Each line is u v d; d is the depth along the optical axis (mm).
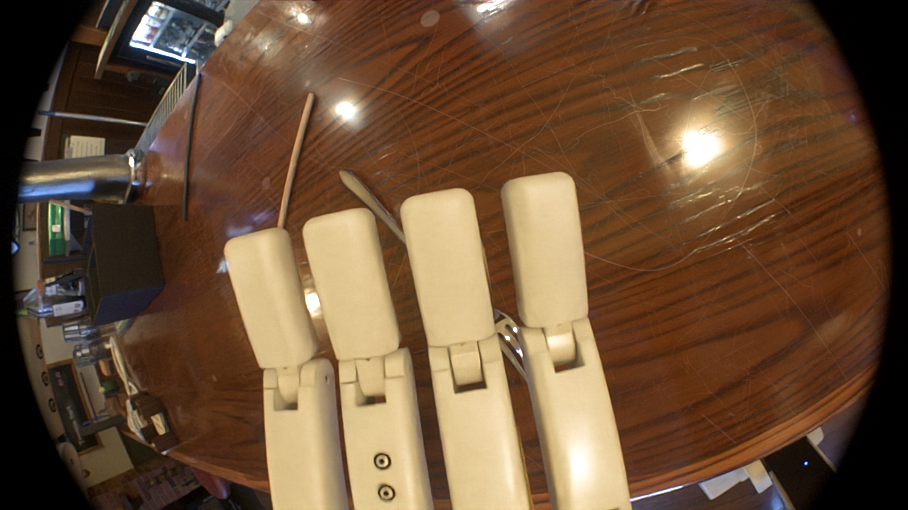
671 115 151
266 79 261
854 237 104
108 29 867
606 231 172
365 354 61
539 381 59
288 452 55
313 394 61
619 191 167
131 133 1353
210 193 305
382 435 56
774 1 105
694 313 155
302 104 244
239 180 282
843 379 108
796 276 127
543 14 170
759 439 137
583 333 63
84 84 984
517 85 182
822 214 116
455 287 59
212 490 1033
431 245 57
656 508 1049
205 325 332
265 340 60
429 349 66
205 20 1127
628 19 152
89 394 1630
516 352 196
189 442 427
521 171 186
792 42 107
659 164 157
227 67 288
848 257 108
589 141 170
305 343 63
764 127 128
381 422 57
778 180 129
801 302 126
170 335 388
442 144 202
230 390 326
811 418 119
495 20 182
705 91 141
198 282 330
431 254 58
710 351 152
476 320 60
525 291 61
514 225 59
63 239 775
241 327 299
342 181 224
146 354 463
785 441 127
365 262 58
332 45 230
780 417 131
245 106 275
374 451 55
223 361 323
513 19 177
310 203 246
